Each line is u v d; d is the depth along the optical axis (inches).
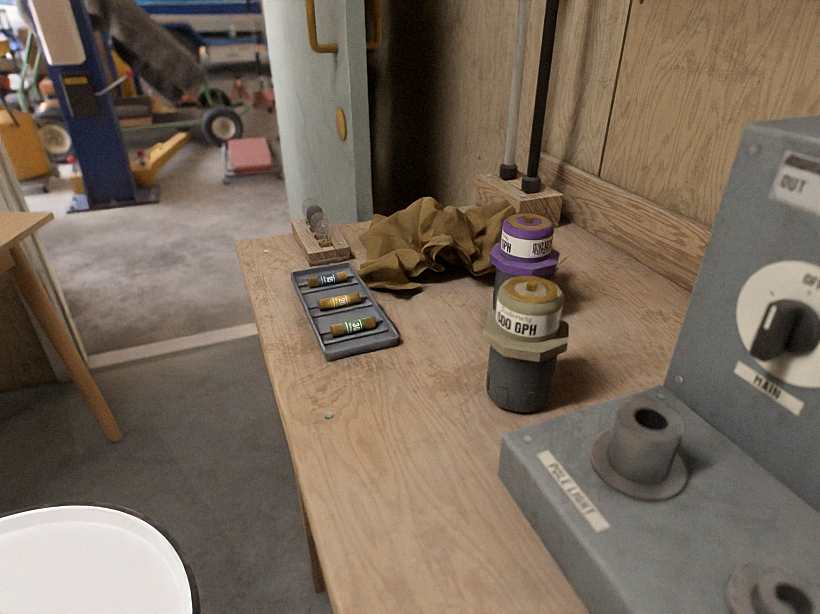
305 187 61.77
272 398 73.32
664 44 26.72
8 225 50.16
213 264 107.84
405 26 55.94
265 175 156.56
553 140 36.51
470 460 17.89
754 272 14.28
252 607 48.95
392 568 14.63
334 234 31.64
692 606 11.76
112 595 22.35
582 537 13.24
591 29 31.18
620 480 14.52
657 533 13.31
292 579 51.21
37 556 23.82
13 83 297.85
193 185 149.22
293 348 23.36
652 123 28.37
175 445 66.00
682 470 14.81
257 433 67.69
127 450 65.33
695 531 13.35
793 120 13.86
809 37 20.56
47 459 64.16
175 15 289.13
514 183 35.05
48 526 25.42
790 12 21.01
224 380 76.65
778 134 13.00
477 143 46.47
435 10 48.95
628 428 13.98
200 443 66.27
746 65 23.06
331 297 26.85
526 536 15.45
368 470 17.55
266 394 74.03
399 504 16.41
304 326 24.83
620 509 13.91
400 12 56.44
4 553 23.93
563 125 35.22
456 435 18.88
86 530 25.08
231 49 301.69
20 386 74.77
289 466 63.08
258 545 54.30
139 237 119.28
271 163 149.09
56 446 65.94
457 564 14.72
